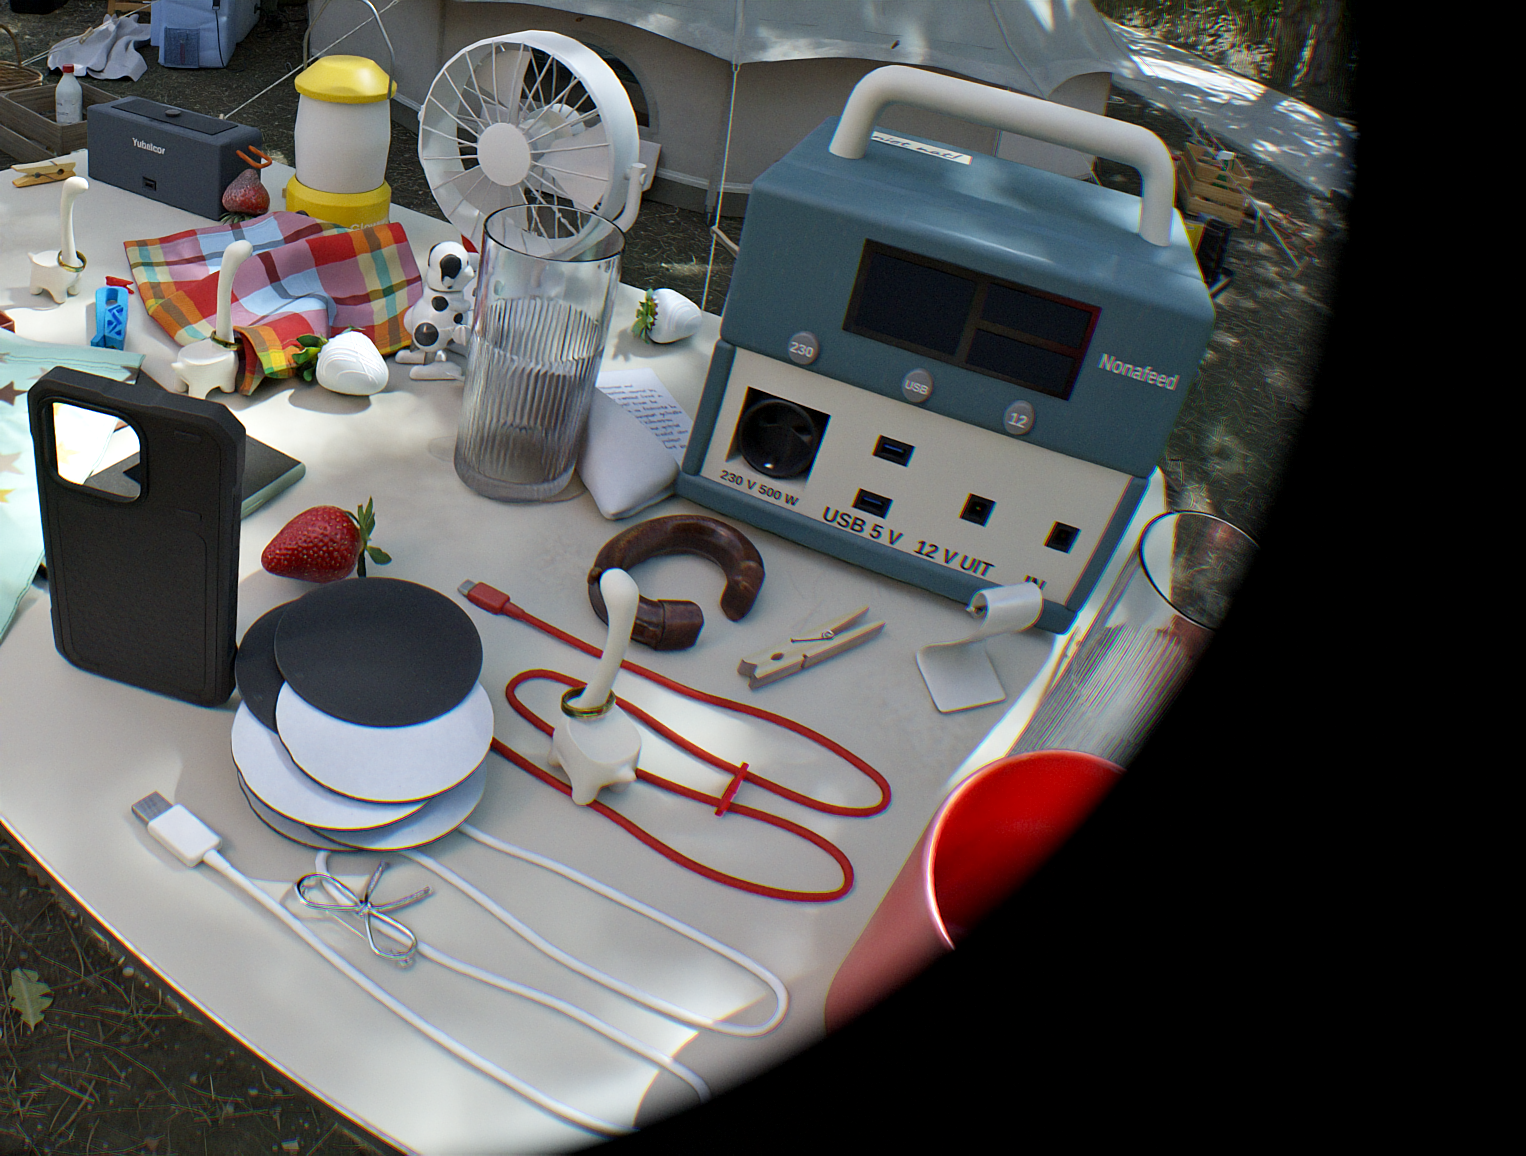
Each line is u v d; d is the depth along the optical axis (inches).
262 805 11.29
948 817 6.55
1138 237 12.76
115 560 13.06
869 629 13.26
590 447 18.60
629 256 96.14
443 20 125.57
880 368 14.64
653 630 13.93
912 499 14.31
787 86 101.13
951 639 12.85
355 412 22.26
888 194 15.39
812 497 15.91
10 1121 18.70
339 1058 7.25
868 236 14.66
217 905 9.75
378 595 14.27
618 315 26.82
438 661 12.90
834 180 16.13
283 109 143.38
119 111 35.39
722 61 102.56
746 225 16.45
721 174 105.05
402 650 13.13
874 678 12.49
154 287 27.66
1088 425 11.51
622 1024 7.20
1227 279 75.17
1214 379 58.42
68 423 20.54
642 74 109.75
